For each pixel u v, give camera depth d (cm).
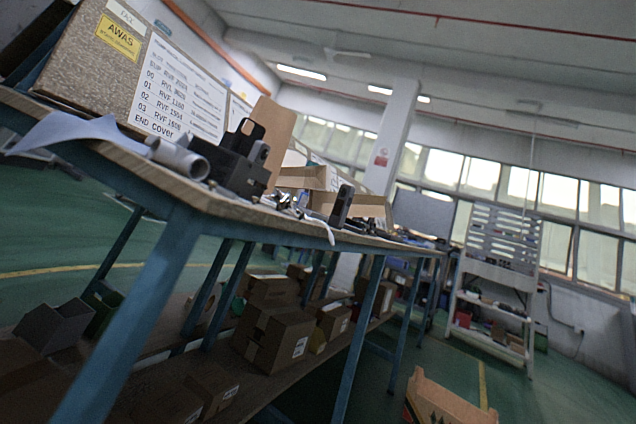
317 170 110.8
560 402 280.3
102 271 151.8
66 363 99.6
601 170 592.1
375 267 130.9
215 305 151.5
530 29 391.8
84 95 72.4
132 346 36.7
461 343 333.8
